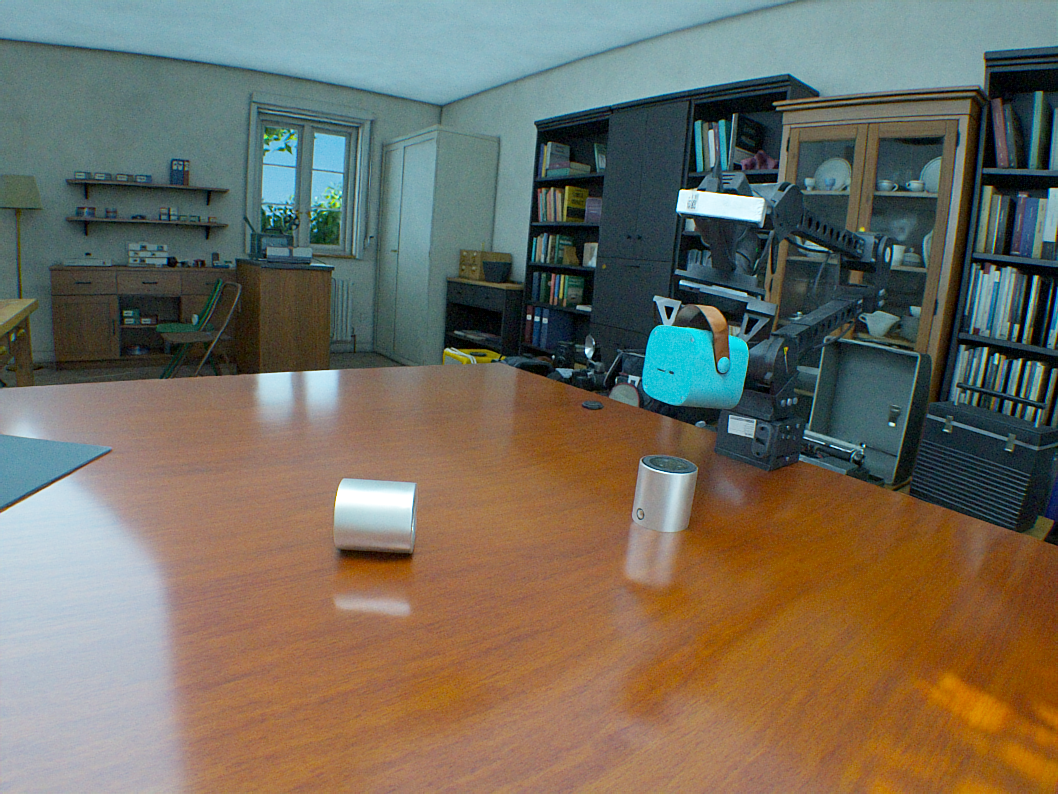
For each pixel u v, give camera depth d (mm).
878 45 2483
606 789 275
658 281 3356
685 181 3166
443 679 350
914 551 571
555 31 3689
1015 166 1880
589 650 391
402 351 5563
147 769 248
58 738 252
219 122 4784
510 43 3986
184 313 4614
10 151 3885
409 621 405
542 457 786
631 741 310
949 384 2170
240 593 412
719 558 538
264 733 287
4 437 635
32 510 481
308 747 283
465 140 4925
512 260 5079
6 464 561
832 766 290
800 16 2787
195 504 544
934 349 2107
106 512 502
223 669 331
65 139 4107
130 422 759
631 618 433
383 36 3971
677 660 385
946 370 2157
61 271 3994
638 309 3498
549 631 409
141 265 4376
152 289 4425
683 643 405
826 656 393
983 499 1452
